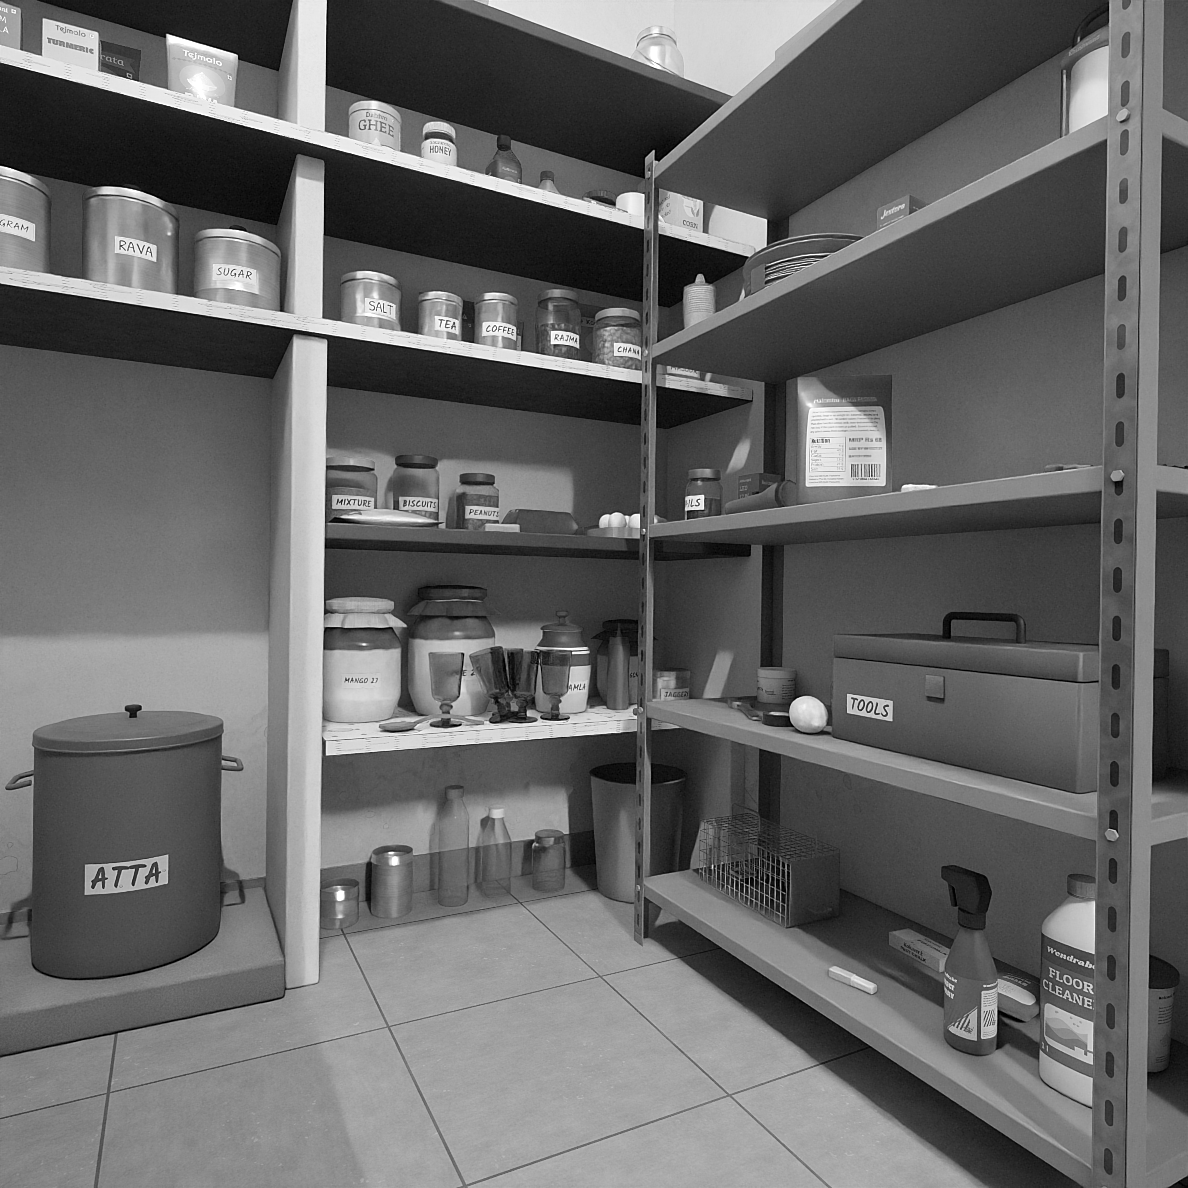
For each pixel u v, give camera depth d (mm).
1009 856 1318
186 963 1398
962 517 1134
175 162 1512
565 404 1967
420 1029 1326
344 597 1848
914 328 1441
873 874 1573
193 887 1430
